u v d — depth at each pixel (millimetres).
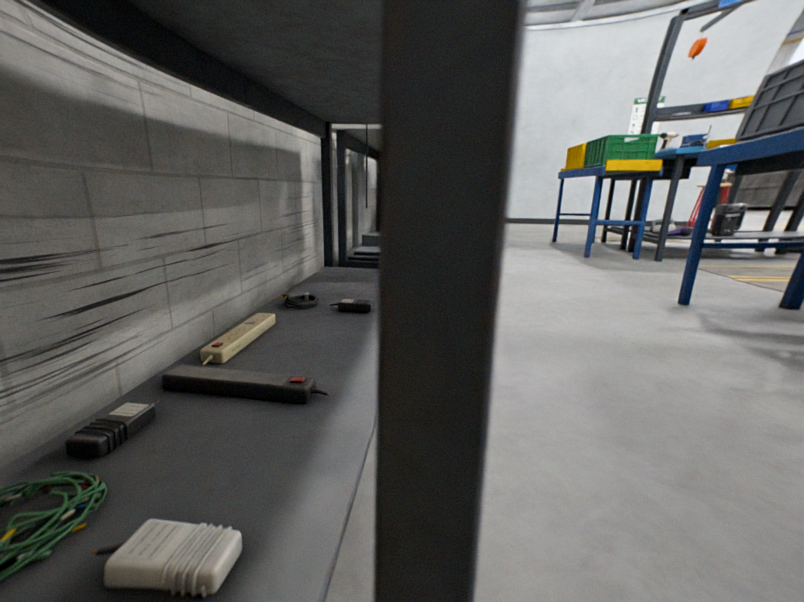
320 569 444
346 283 1733
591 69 6747
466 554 179
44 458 626
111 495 548
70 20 668
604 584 672
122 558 427
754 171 3750
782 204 4142
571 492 857
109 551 453
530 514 796
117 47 741
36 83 783
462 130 137
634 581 683
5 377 742
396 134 140
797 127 1821
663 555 733
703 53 6576
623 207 7191
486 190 141
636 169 3474
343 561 689
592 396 1254
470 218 144
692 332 1849
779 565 765
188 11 752
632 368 1459
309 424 706
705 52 6572
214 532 447
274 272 1806
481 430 164
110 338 932
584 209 7276
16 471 607
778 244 2171
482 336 154
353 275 1894
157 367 1091
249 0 688
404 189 144
